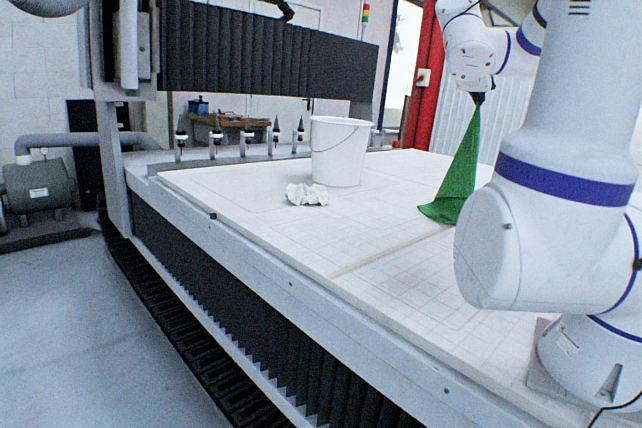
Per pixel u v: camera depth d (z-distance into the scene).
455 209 1.136
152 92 1.676
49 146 2.362
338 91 2.646
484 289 0.396
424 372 0.560
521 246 0.356
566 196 0.331
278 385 0.975
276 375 1.011
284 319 0.893
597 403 0.431
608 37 0.283
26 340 1.440
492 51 0.686
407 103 5.495
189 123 3.269
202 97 3.057
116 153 1.631
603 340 0.434
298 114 4.155
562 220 0.340
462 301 0.693
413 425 0.677
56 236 2.325
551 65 0.334
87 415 1.154
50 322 1.583
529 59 0.695
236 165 1.629
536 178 0.347
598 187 0.317
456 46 0.701
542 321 0.627
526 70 0.723
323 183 1.442
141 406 1.235
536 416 0.456
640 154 11.674
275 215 1.055
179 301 1.578
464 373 0.533
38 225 2.423
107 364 1.401
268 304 0.952
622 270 0.358
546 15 0.589
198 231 1.134
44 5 0.826
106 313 1.713
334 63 2.524
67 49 2.548
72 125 2.735
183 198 1.199
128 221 1.744
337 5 4.012
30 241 2.206
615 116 0.306
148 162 1.807
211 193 1.200
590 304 0.380
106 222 2.110
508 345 0.571
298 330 0.874
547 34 0.341
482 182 1.777
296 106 4.095
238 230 0.975
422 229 1.056
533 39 0.647
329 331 0.730
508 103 3.399
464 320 0.632
